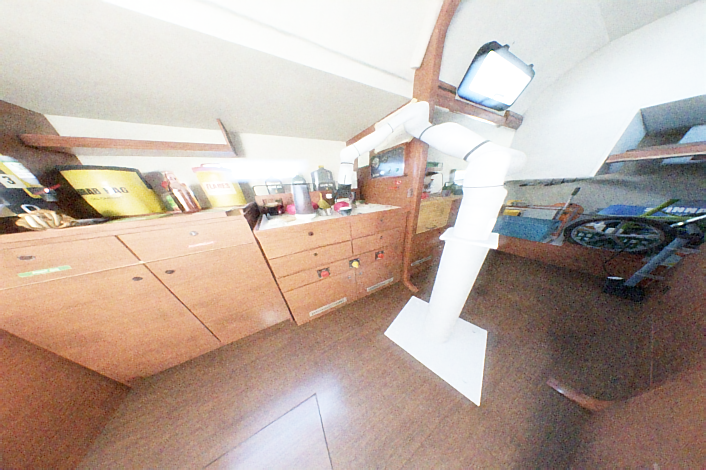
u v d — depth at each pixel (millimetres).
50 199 525
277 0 388
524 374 595
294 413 532
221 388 614
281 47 431
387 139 879
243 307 717
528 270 1236
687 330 517
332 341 771
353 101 684
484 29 621
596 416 434
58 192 620
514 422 481
